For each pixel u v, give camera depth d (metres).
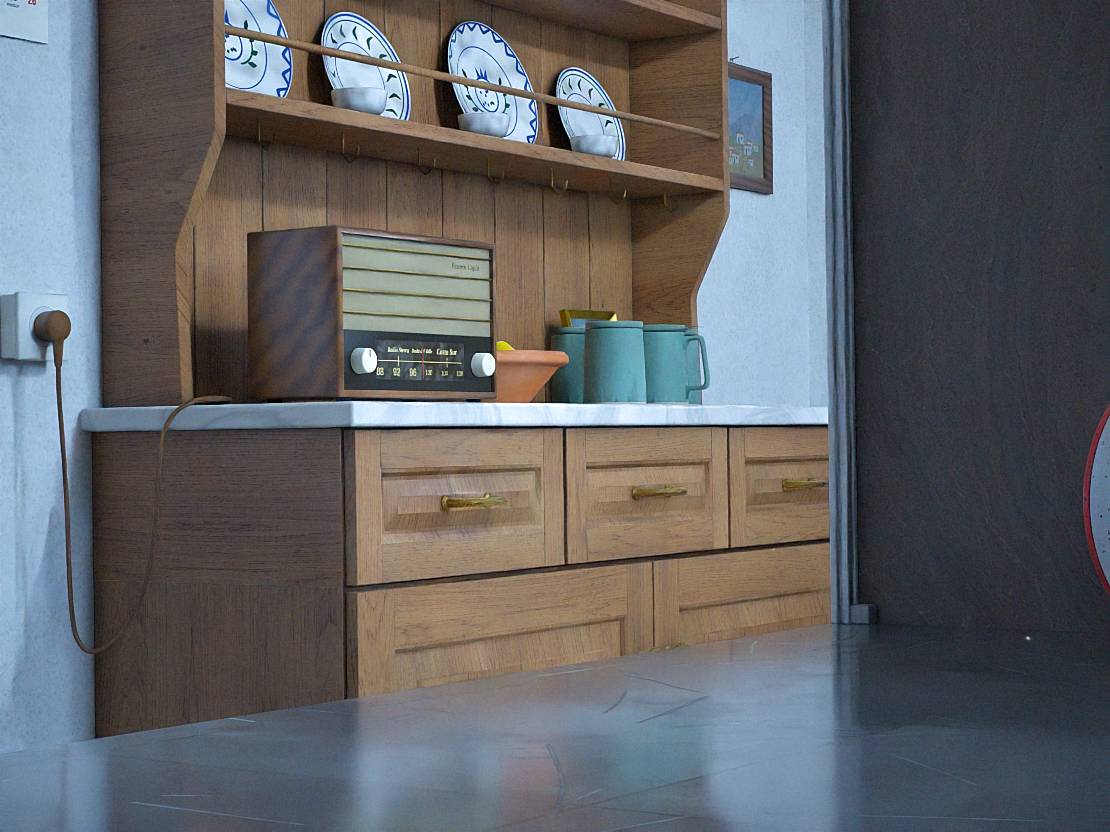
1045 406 1.994
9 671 2.774
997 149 2.021
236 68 3.073
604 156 3.644
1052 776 1.148
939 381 2.055
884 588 2.089
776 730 1.342
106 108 2.910
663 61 3.982
